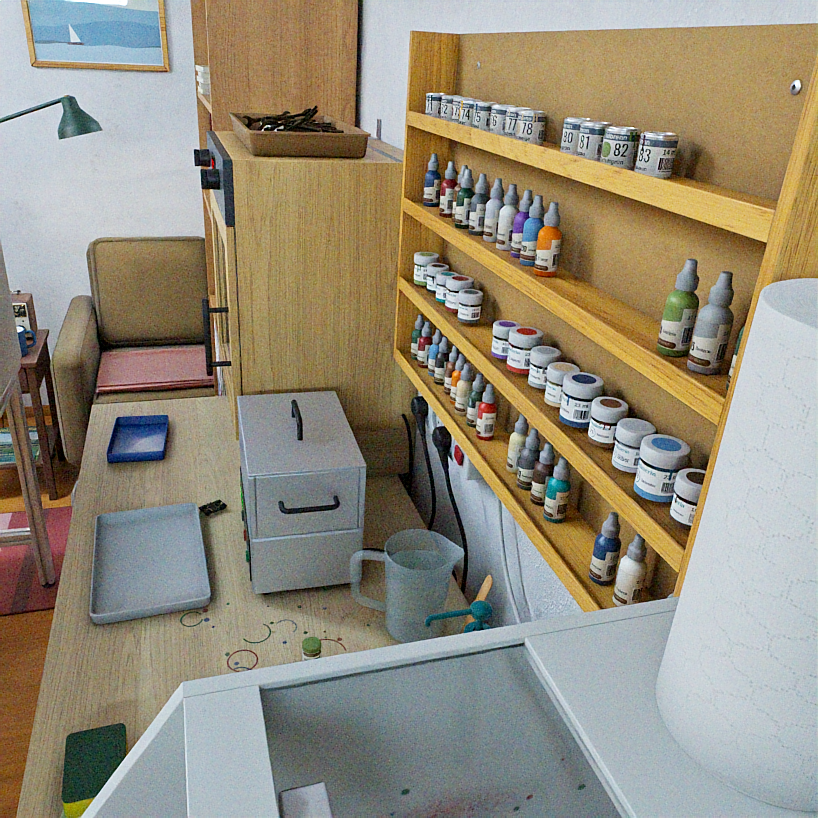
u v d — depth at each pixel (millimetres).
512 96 941
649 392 711
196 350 3131
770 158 546
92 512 1323
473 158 1076
